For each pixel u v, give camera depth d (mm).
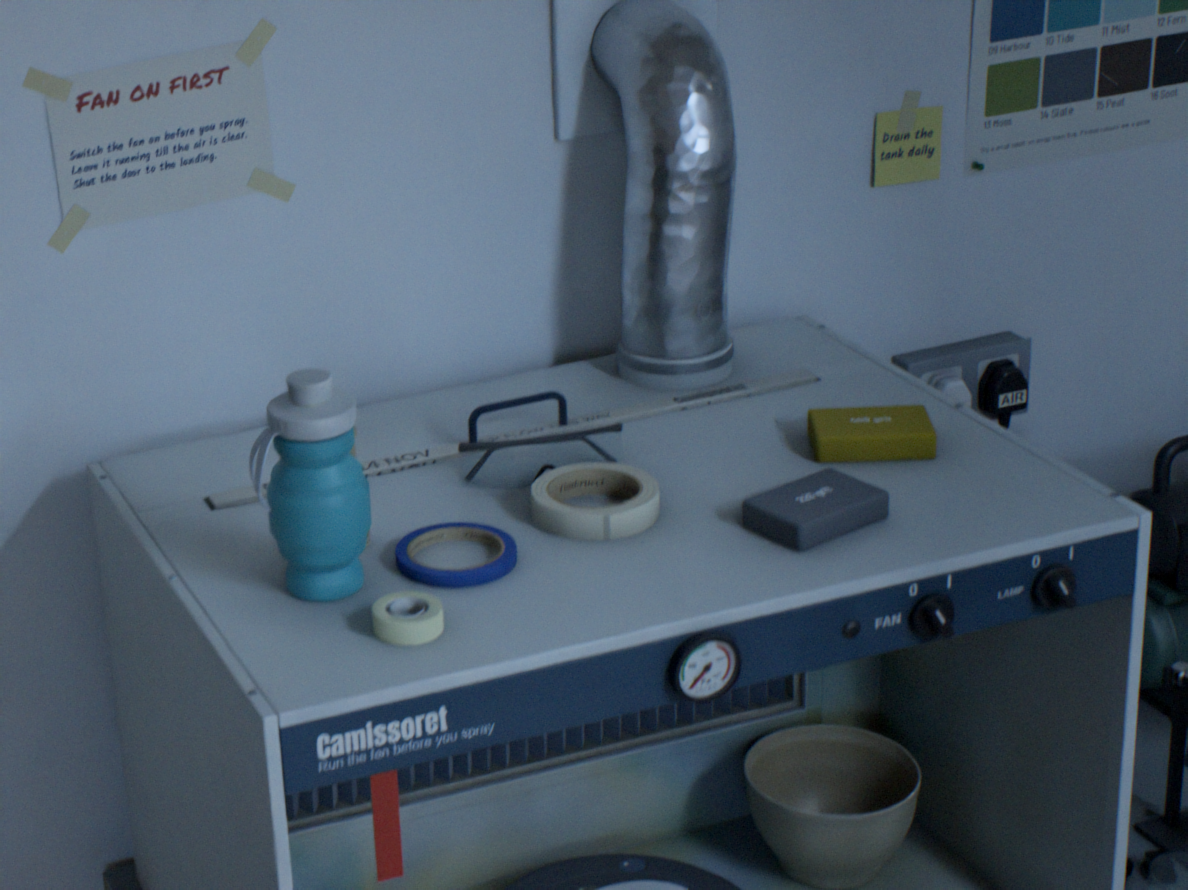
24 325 2193
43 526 2272
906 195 2380
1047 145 2399
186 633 1924
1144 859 2195
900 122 2346
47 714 2348
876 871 2211
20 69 2104
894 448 2001
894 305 2424
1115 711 1948
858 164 2354
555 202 2285
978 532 1869
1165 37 2388
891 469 1993
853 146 2345
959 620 1857
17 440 2233
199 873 2066
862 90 2325
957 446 2019
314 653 1811
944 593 1844
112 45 2117
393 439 2172
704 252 2156
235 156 2184
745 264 2363
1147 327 2514
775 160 2328
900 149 2357
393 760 1770
